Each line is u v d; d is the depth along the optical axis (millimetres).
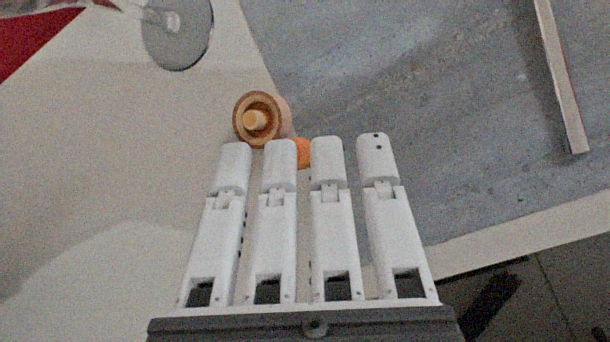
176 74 320
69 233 391
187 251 334
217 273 123
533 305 948
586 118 214
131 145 347
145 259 354
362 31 257
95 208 373
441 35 238
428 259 256
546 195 225
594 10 208
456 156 242
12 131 410
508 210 233
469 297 1003
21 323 436
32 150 400
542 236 229
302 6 271
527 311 954
